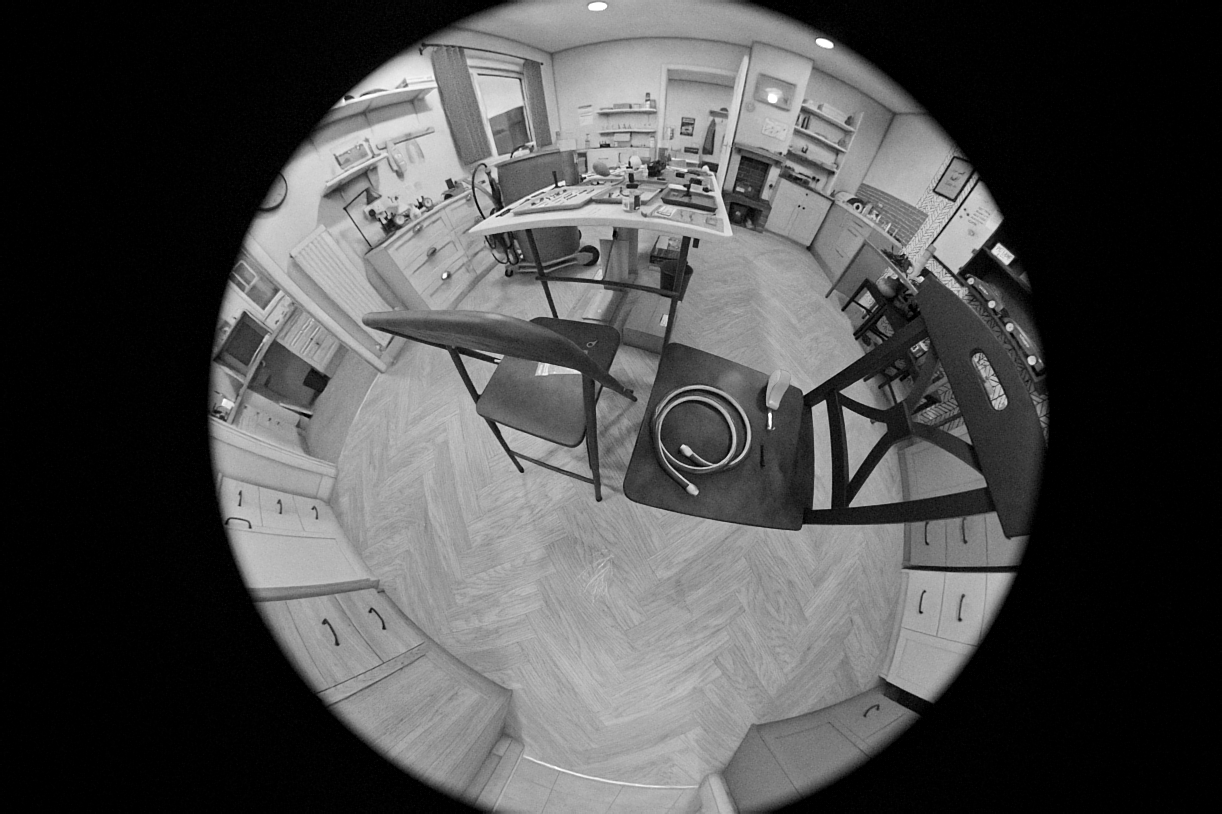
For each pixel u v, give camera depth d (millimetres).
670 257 1337
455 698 239
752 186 1770
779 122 859
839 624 474
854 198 1105
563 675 476
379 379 1093
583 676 480
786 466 421
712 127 2017
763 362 1106
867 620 435
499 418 477
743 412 464
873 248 802
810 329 1271
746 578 658
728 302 1329
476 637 511
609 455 889
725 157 1261
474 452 880
